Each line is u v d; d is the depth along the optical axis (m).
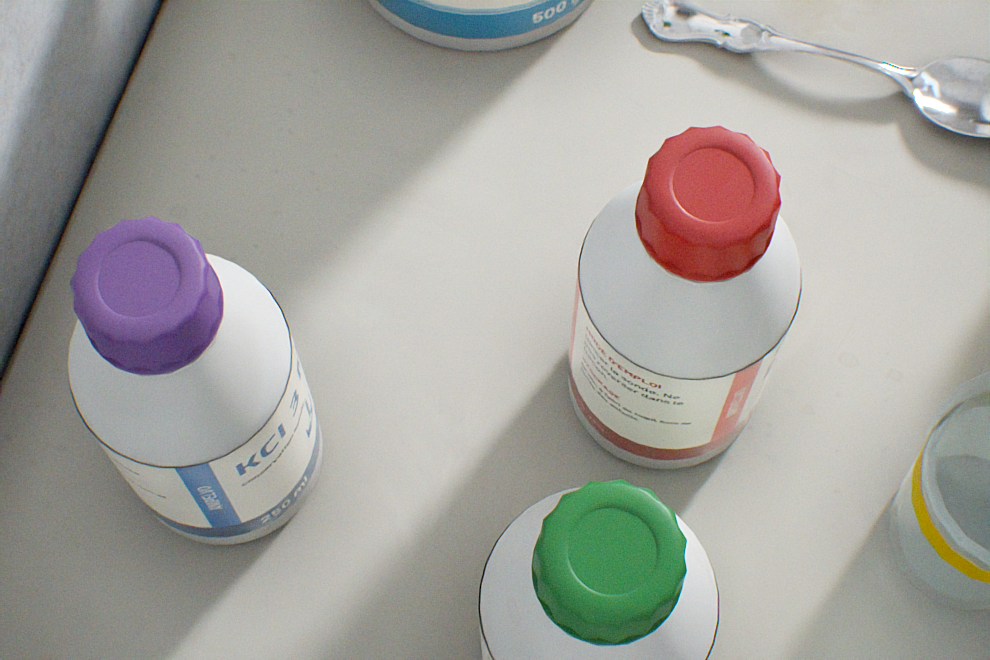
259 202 0.540
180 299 0.379
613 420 0.476
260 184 0.542
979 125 0.542
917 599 0.488
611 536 0.358
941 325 0.521
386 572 0.494
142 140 0.549
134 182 0.543
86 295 0.380
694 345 0.417
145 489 0.449
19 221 0.507
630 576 0.354
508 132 0.548
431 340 0.521
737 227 0.384
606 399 0.465
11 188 0.494
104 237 0.385
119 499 0.503
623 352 0.428
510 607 0.388
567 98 0.553
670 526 0.358
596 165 0.543
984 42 0.559
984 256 0.529
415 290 0.527
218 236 0.535
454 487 0.503
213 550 0.497
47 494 0.504
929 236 0.532
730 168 0.390
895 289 0.526
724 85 0.554
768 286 0.414
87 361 0.409
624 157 0.544
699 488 0.502
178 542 0.498
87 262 0.383
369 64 0.558
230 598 0.491
